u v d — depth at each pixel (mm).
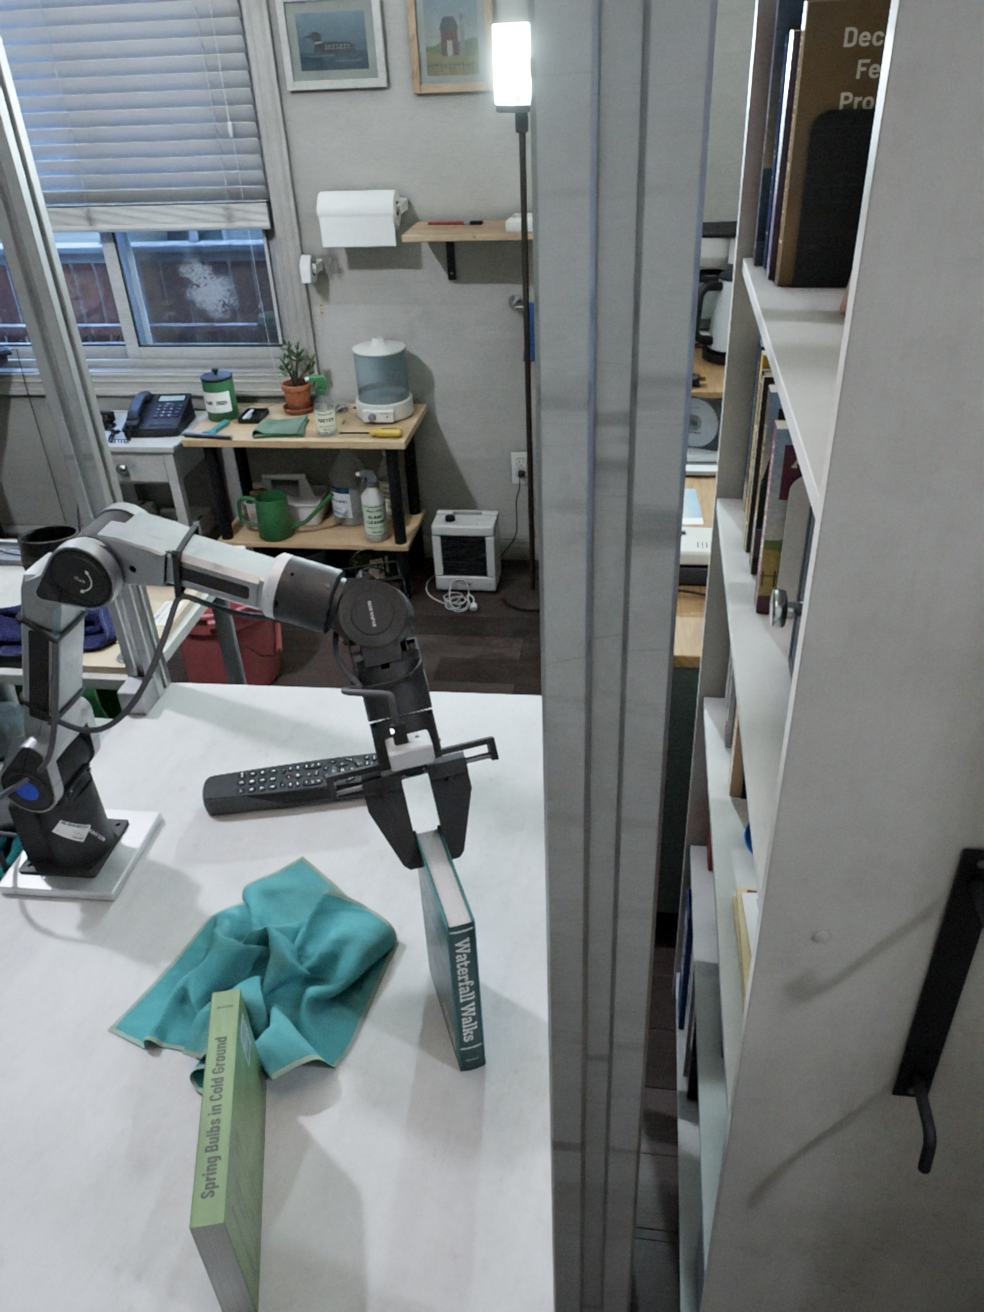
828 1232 967
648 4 211
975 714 627
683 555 1852
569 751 322
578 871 350
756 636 1093
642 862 344
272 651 2965
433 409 3353
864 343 515
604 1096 435
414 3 2708
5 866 1165
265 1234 766
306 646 3168
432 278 3119
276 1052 857
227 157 3013
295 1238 763
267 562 875
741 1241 997
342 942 967
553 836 343
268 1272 743
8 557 2194
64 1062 902
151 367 3462
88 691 2501
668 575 283
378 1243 757
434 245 3064
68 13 2866
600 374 263
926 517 561
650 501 271
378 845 1121
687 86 217
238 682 2320
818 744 656
